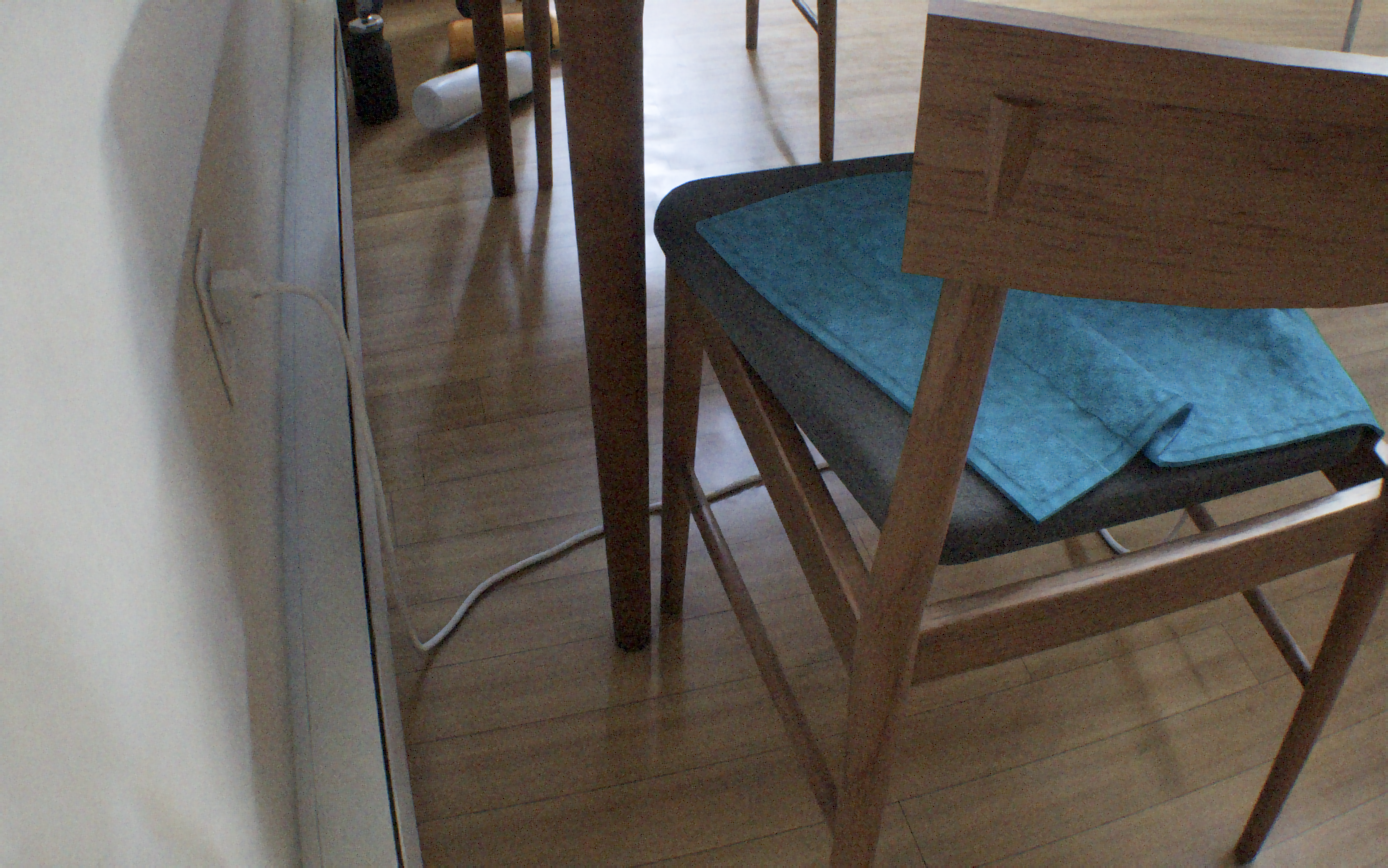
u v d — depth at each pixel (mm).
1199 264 396
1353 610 733
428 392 1412
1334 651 759
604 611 1160
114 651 456
